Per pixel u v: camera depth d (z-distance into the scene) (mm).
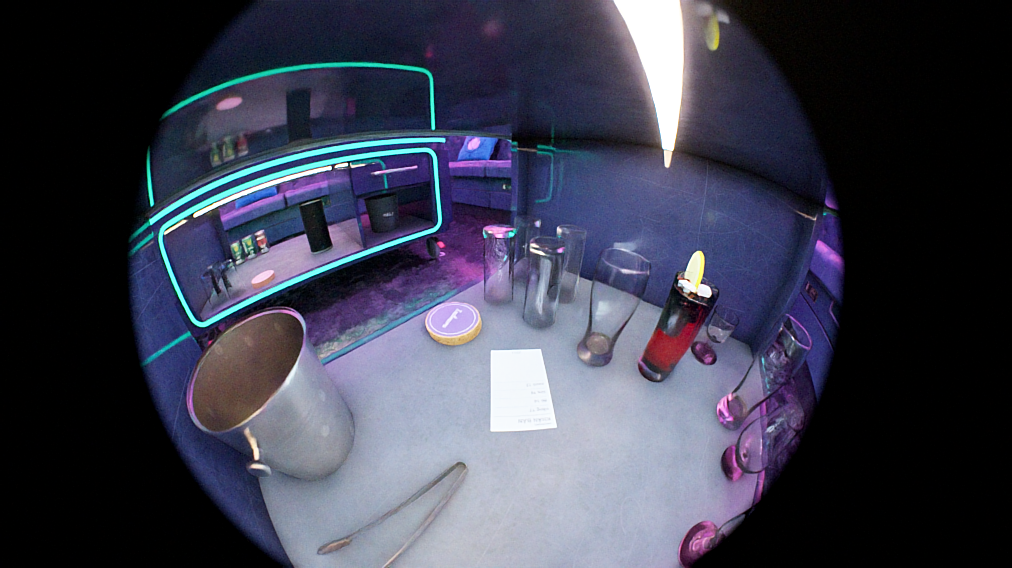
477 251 1087
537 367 298
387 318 645
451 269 926
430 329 348
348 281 851
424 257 1043
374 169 651
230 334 140
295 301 708
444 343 344
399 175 726
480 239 1237
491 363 309
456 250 1106
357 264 999
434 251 984
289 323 187
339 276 892
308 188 1249
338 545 68
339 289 794
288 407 106
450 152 2457
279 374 195
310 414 128
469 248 1124
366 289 795
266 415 85
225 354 128
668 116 111
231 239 905
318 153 493
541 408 239
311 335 552
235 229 915
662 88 70
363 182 640
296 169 461
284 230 1228
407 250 1130
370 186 663
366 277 880
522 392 263
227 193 316
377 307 694
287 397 107
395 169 670
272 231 1155
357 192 637
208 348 106
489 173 1337
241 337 153
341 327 597
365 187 651
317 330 575
